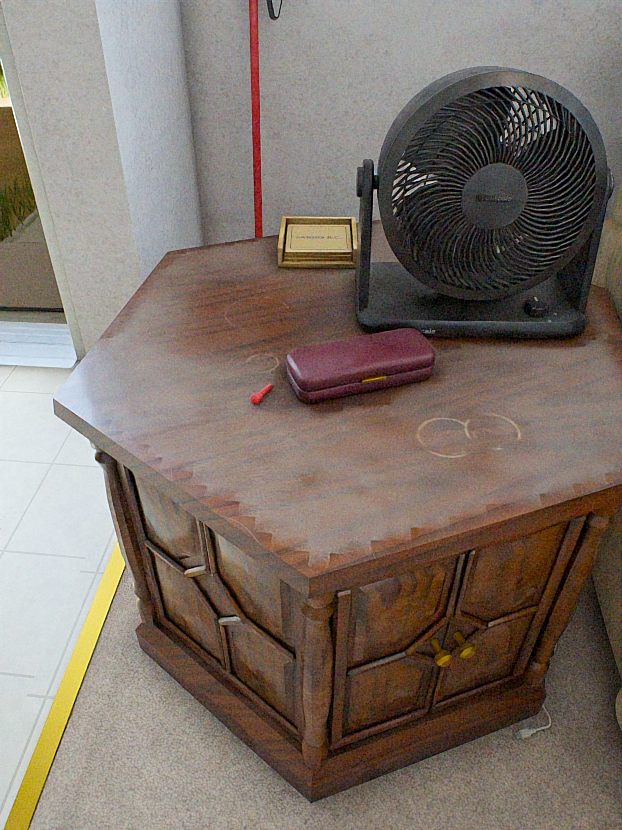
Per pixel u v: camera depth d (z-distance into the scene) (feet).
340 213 4.327
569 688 3.171
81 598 3.581
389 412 2.230
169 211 3.713
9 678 3.210
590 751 2.931
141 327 2.654
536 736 2.990
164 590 2.904
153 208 3.431
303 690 2.268
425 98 2.205
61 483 4.267
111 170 2.973
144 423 2.187
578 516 2.212
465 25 3.565
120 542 2.795
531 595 2.457
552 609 2.578
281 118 3.977
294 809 2.754
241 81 3.862
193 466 2.027
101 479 4.296
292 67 3.788
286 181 4.224
